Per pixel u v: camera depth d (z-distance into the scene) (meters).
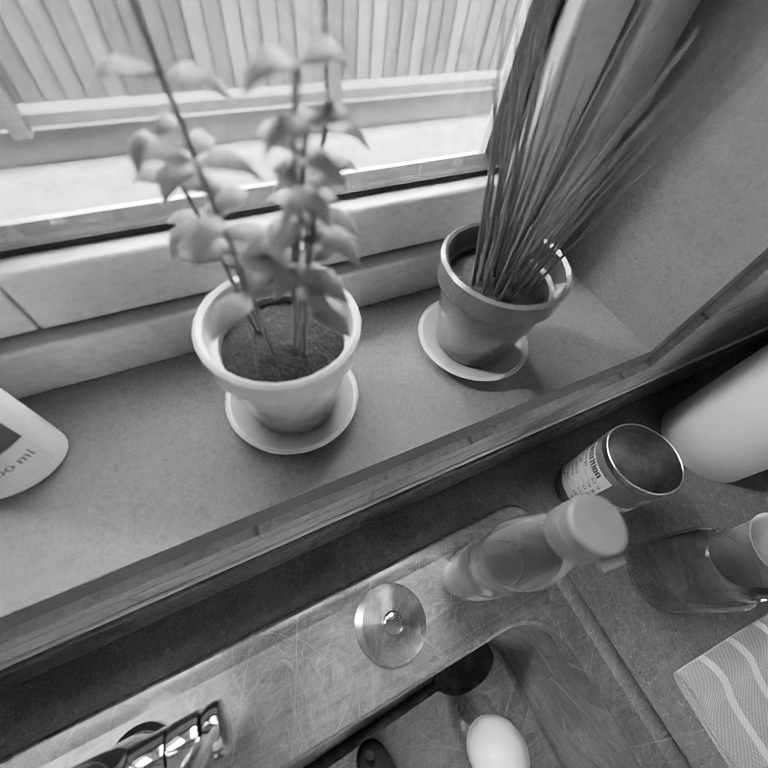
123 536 0.258
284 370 0.241
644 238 0.371
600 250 0.416
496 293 0.298
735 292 0.336
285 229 0.150
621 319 0.419
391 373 0.354
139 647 0.336
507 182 0.275
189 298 0.316
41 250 0.253
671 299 0.366
